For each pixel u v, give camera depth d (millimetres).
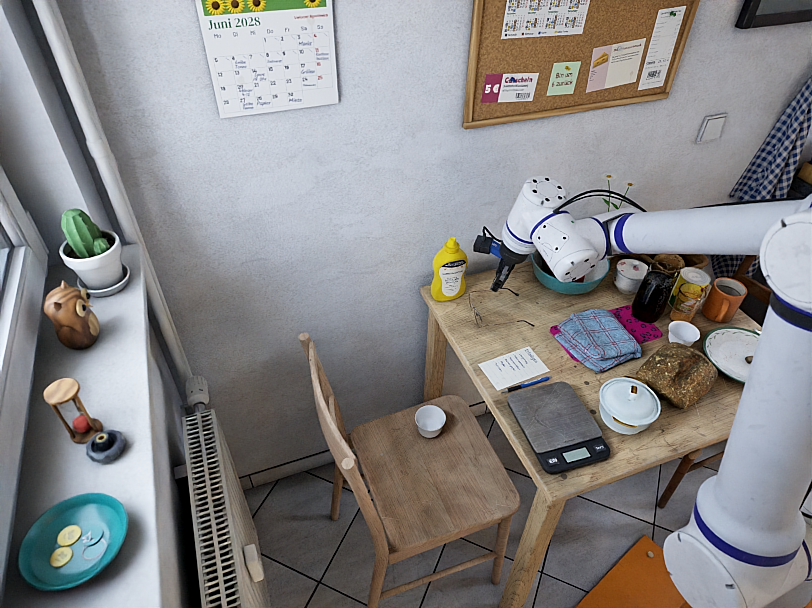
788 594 1090
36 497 689
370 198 1362
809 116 1683
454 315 1501
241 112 1109
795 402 747
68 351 869
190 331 1416
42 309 939
